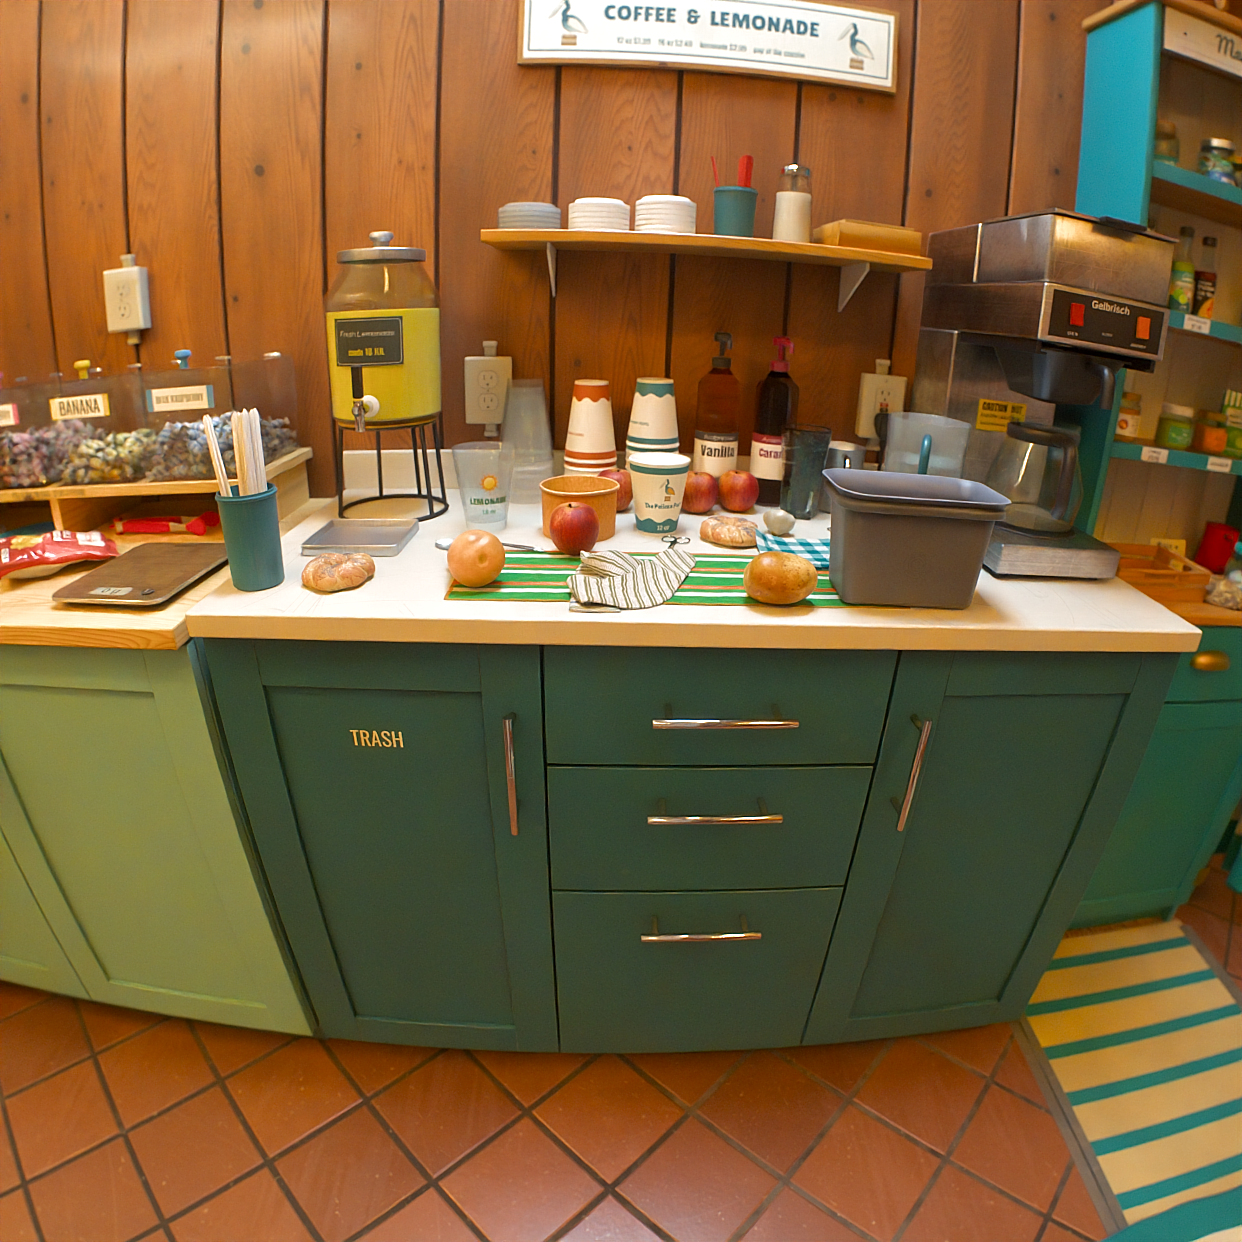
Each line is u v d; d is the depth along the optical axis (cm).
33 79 92.0
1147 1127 101.0
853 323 121.5
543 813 91.3
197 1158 93.5
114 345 115.3
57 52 90.7
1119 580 99.0
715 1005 109.2
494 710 84.7
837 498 79.3
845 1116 111.0
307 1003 110.1
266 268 112.5
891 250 102.8
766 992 108.5
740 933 96.7
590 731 86.4
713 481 115.9
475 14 97.0
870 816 94.0
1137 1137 99.6
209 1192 88.7
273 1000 107.0
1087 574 95.7
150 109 98.1
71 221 104.6
